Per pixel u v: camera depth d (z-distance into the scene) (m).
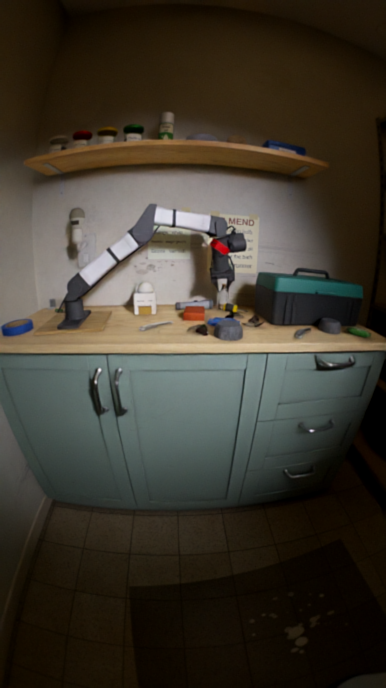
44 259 0.901
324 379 0.717
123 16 0.416
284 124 0.754
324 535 0.796
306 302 0.758
